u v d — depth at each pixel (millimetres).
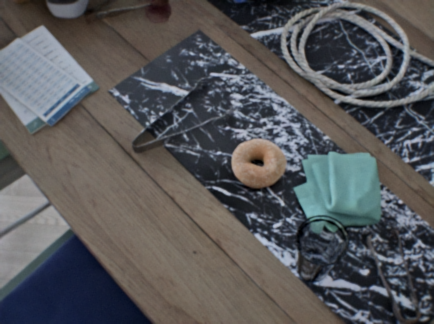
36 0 1187
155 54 1111
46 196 960
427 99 1067
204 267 901
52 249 1224
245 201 955
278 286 886
